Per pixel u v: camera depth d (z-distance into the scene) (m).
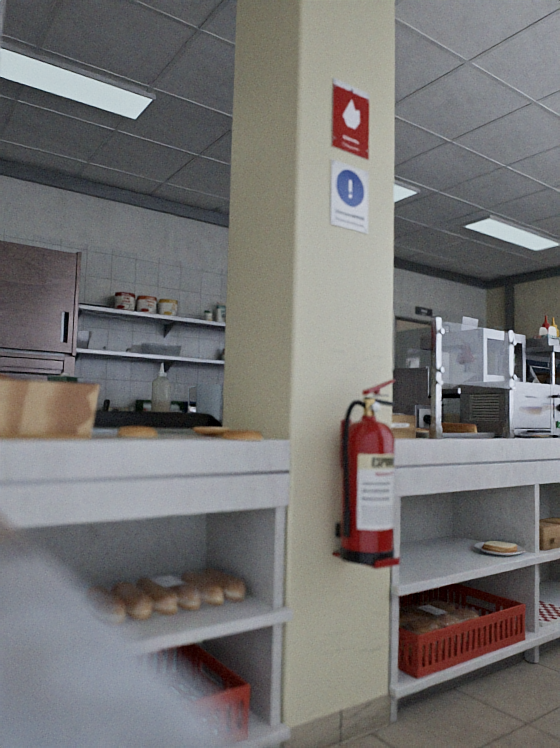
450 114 3.364
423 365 7.211
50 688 0.242
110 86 3.111
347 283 1.733
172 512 1.377
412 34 2.664
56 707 0.226
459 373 6.985
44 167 4.241
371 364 1.774
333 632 1.640
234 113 1.979
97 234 4.519
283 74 1.735
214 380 5.055
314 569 1.612
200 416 1.913
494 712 1.834
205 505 1.428
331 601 1.641
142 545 1.748
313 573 1.609
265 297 1.739
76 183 4.392
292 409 1.597
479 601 2.432
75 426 1.334
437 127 3.521
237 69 1.982
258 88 1.854
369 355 1.771
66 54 2.875
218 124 3.557
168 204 4.827
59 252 3.706
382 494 1.542
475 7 2.471
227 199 4.797
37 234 4.259
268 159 1.775
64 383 1.315
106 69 2.999
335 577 1.654
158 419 1.827
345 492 1.545
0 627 0.308
